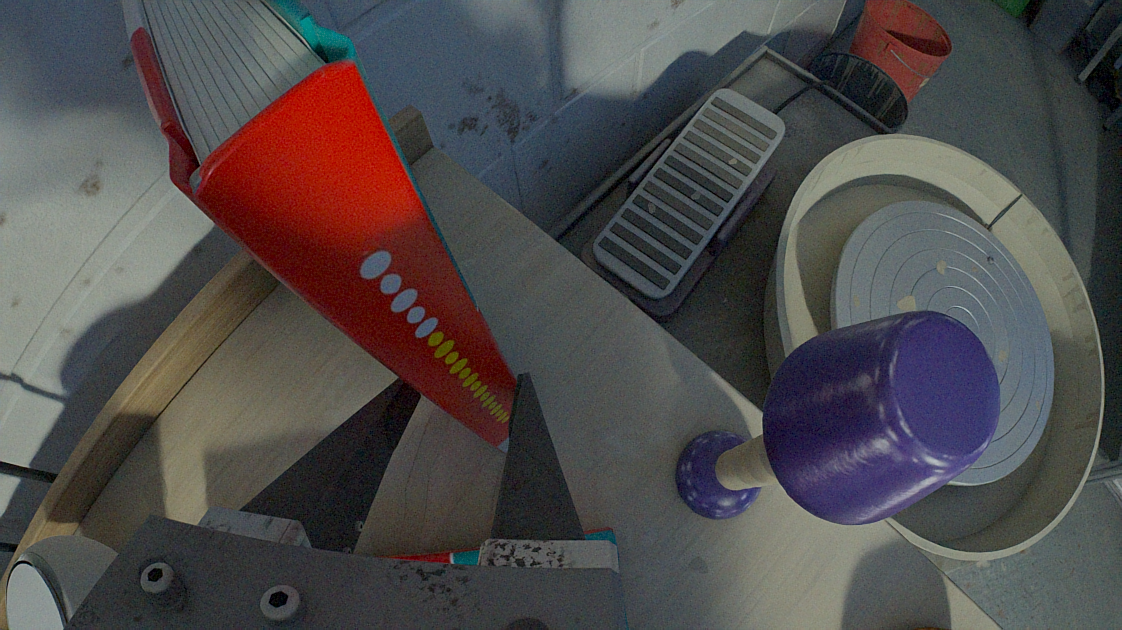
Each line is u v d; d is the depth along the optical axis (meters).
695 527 0.217
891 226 0.517
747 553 0.211
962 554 0.355
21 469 0.177
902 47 1.004
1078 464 0.387
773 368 0.492
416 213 0.069
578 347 0.249
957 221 0.521
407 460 0.229
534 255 0.268
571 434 0.234
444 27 0.334
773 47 0.956
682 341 0.542
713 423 0.234
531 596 0.062
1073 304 0.467
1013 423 0.427
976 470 0.413
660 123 0.781
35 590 0.120
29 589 0.120
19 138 0.138
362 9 0.271
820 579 0.204
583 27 0.460
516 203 0.614
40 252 0.182
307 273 0.061
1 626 0.156
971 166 0.527
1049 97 1.355
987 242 0.510
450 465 0.229
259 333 0.256
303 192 0.051
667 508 0.220
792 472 0.096
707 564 0.210
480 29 0.363
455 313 0.099
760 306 0.555
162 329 0.298
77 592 0.132
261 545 0.066
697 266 0.536
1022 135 1.258
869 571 0.203
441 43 0.344
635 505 0.221
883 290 0.489
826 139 0.644
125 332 0.269
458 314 0.100
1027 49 1.470
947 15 1.497
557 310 0.256
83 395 0.257
